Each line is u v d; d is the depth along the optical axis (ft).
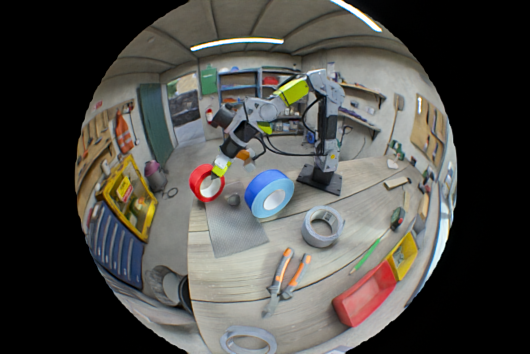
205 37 2.657
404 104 1.825
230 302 0.582
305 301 0.551
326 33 2.280
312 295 0.584
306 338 0.233
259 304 0.557
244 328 0.338
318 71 0.679
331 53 4.209
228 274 0.747
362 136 4.989
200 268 0.749
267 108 0.852
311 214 1.027
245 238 1.009
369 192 1.367
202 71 6.088
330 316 0.378
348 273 0.663
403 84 1.288
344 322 0.239
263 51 6.410
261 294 0.628
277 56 6.901
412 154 2.209
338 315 0.346
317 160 1.503
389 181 1.415
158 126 6.478
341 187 1.474
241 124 0.981
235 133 1.014
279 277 0.689
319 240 0.841
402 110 2.053
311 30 2.411
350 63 3.490
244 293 0.629
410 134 2.084
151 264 2.340
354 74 3.728
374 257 0.691
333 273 0.726
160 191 5.419
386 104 2.825
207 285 0.639
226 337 0.212
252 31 2.983
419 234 0.510
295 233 1.046
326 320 0.355
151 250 2.810
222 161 1.018
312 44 4.184
